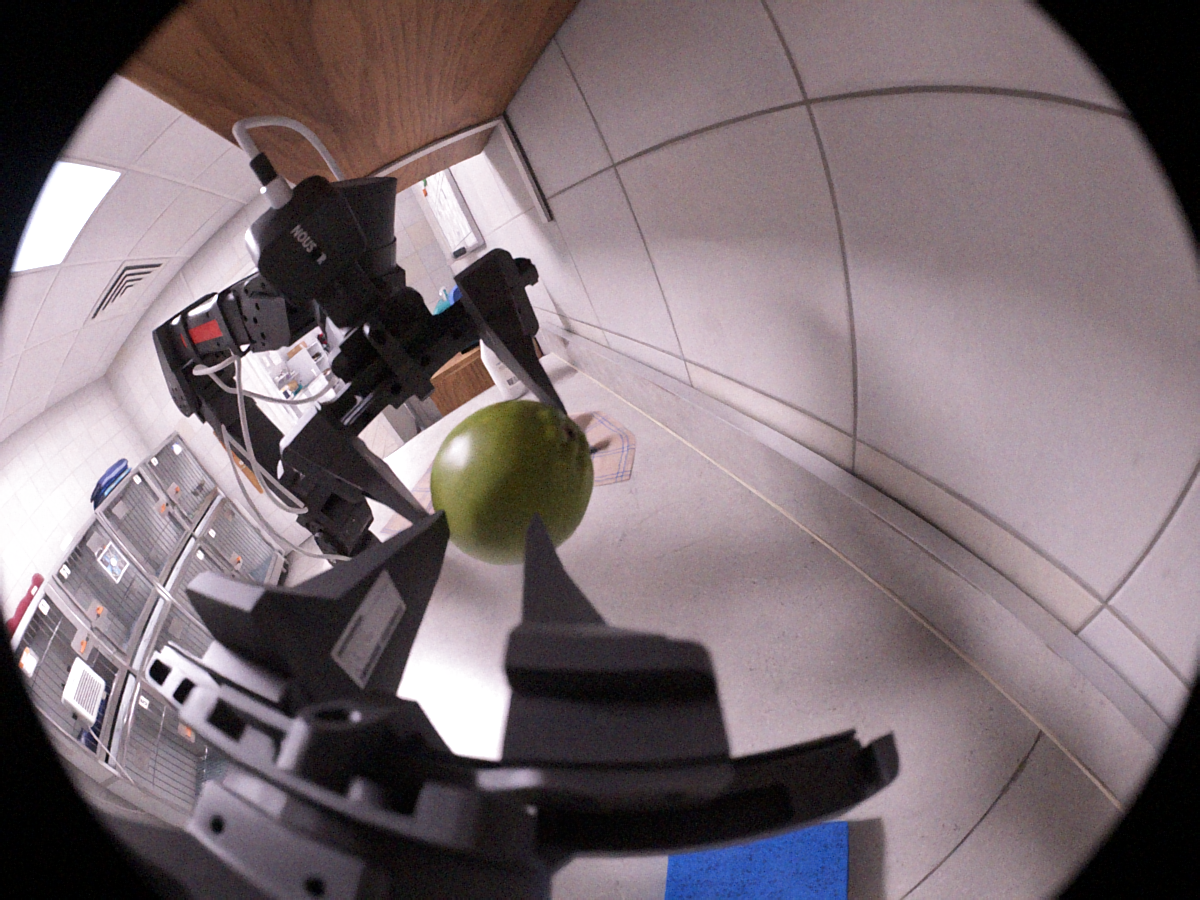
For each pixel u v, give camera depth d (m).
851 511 0.234
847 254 0.153
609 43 0.160
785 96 0.114
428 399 2.839
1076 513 0.082
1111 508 0.061
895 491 0.209
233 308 0.191
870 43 0.061
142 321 1.302
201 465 1.836
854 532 0.241
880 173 0.107
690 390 0.392
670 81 0.158
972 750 0.115
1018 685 0.115
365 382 0.163
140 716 0.626
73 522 0.671
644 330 0.425
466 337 0.196
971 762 0.110
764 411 0.308
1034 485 0.105
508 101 0.307
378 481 0.138
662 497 0.396
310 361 5.437
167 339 0.208
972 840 0.069
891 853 0.095
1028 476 0.108
